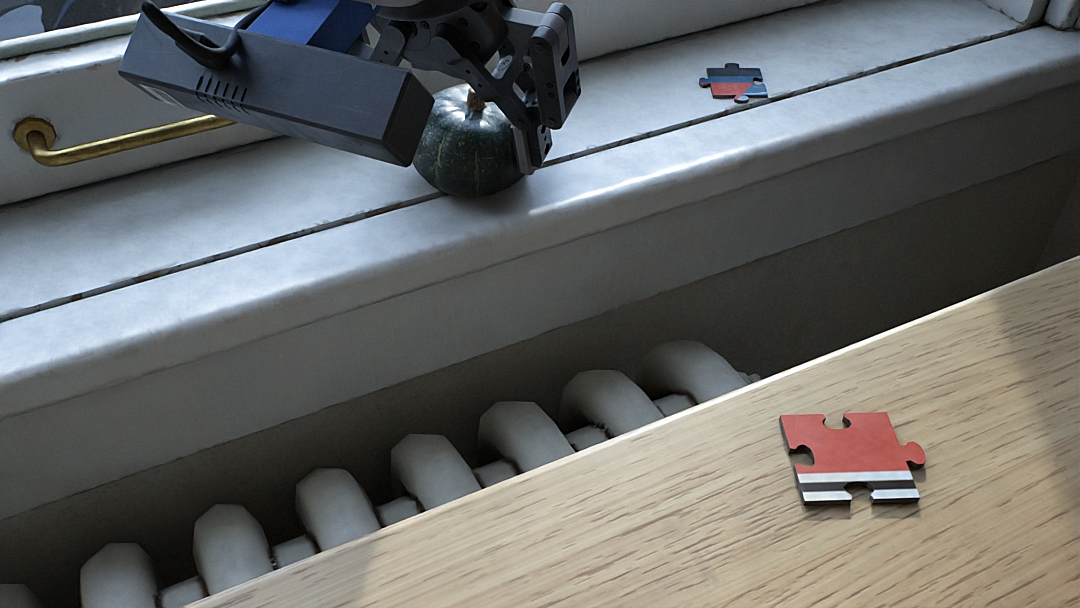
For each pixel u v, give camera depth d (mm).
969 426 328
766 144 609
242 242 539
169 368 545
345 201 566
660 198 588
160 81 385
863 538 297
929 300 915
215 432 591
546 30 453
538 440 588
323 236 543
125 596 514
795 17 727
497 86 489
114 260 528
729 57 685
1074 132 808
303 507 573
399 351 617
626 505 305
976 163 772
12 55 534
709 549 294
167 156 585
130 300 505
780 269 776
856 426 325
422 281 544
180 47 365
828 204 720
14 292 510
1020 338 358
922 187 760
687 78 665
